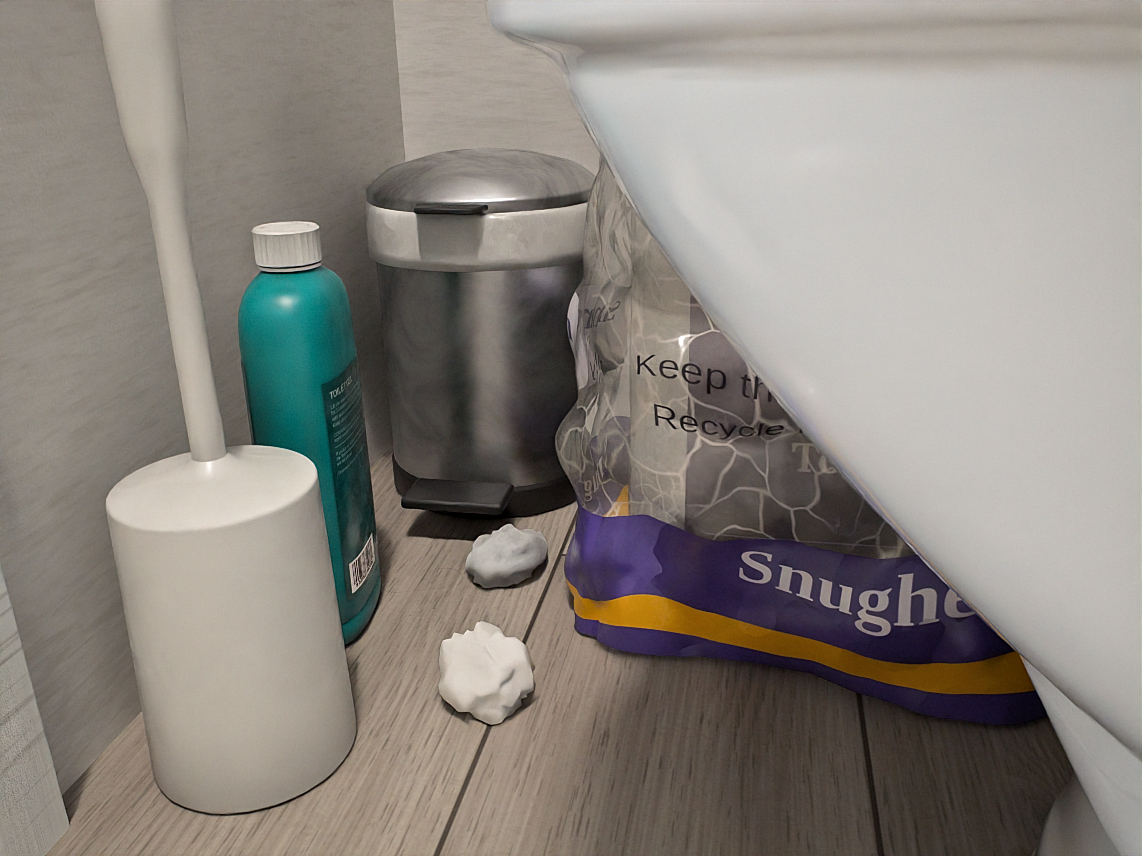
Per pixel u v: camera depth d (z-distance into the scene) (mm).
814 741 473
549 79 791
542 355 670
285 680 422
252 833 424
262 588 404
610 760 463
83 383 448
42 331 421
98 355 457
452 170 641
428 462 702
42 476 425
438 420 684
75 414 444
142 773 461
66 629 445
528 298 652
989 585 159
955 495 146
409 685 521
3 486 403
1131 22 86
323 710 443
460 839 418
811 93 118
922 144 111
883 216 120
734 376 477
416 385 685
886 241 122
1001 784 444
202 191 536
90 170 445
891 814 428
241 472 419
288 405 495
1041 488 130
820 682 517
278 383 491
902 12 96
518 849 413
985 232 112
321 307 494
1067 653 155
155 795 447
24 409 412
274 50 606
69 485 442
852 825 422
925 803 433
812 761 460
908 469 152
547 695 511
